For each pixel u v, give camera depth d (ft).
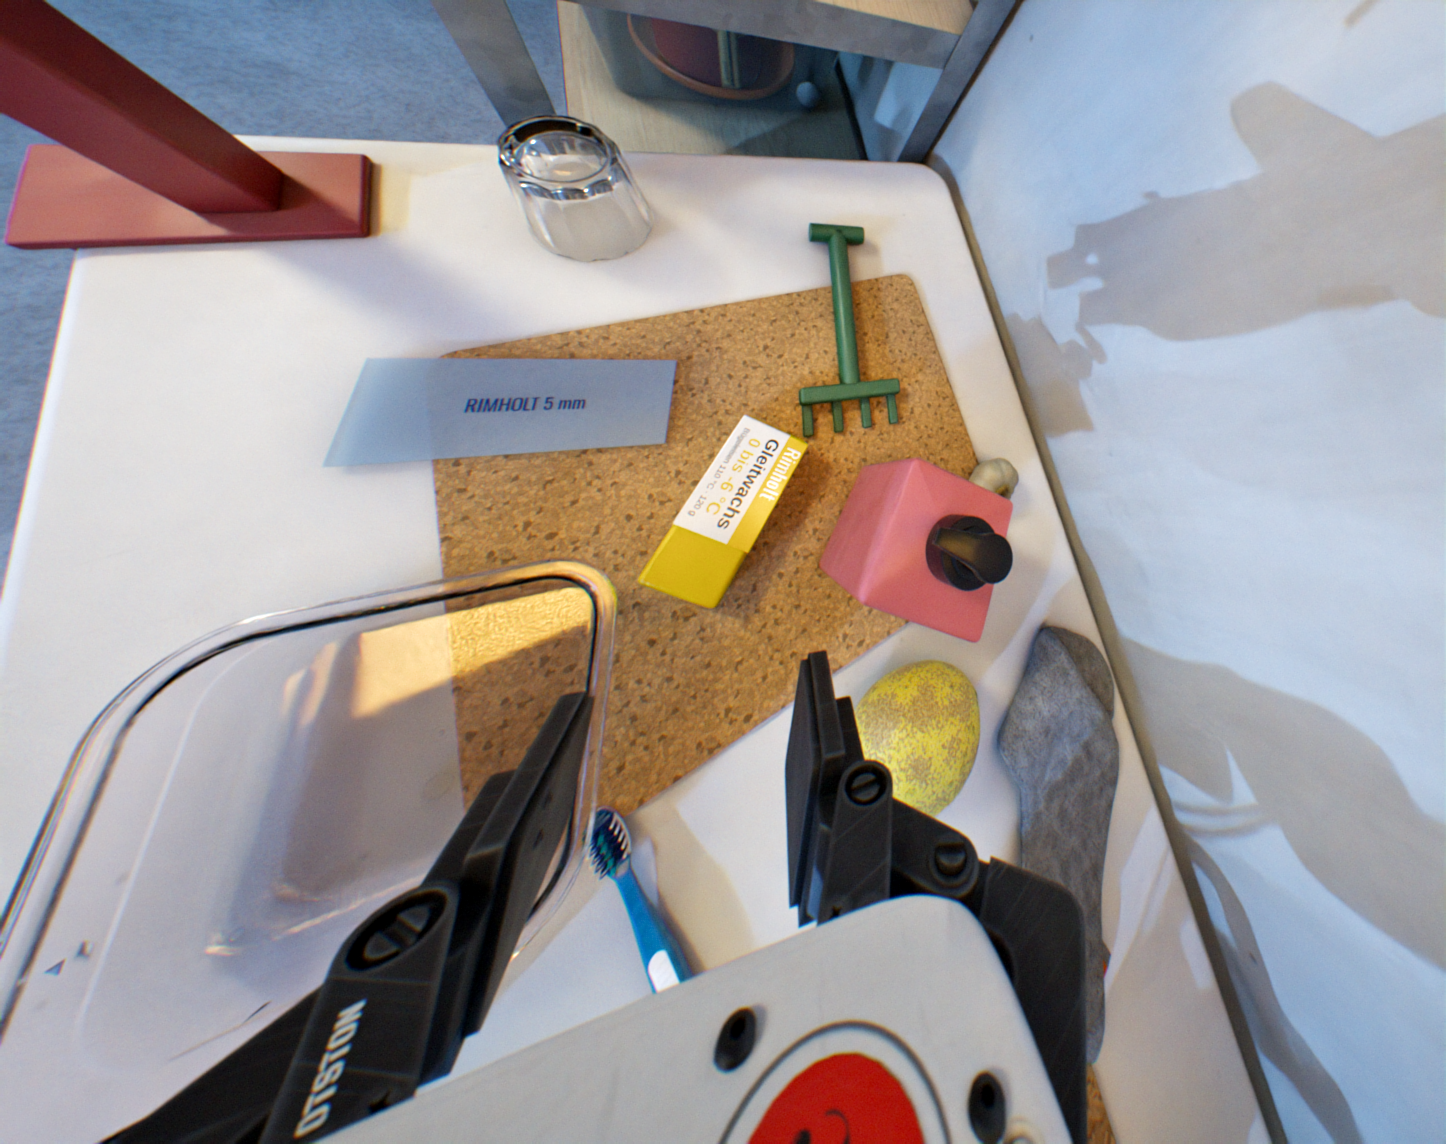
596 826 0.730
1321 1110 1.034
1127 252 1.159
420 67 3.088
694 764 0.839
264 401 0.764
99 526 0.652
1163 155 1.037
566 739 0.316
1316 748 0.931
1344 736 0.883
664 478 0.975
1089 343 1.318
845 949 0.208
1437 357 0.696
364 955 0.206
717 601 0.878
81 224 0.726
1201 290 1.004
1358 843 0.888
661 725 0.837
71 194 0.732
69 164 0.742
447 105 3.081
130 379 0.709
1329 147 0.773
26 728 0.578
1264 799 1.047
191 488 0.700
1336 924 0.946
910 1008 0.190
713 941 0.781
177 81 2.511
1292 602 0.931
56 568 0.625
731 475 0.962
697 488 0.925
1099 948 1.007
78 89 0.578
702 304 1.153
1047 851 1.046
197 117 0.714
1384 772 0.833
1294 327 0.857
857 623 1.047
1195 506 1.094
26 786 0.565
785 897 0.841
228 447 0.730
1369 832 0.869
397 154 0.971
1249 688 1.040
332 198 0.878
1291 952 1.043
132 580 0.649
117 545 0.653
